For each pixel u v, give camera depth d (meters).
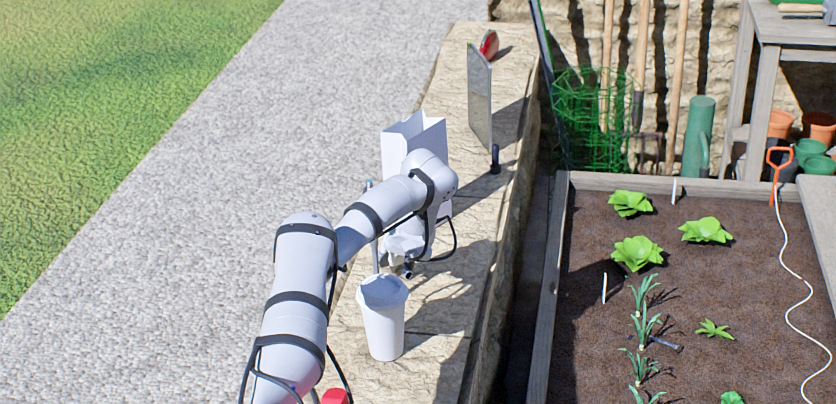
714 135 3.318
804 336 2.118
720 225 2.466
